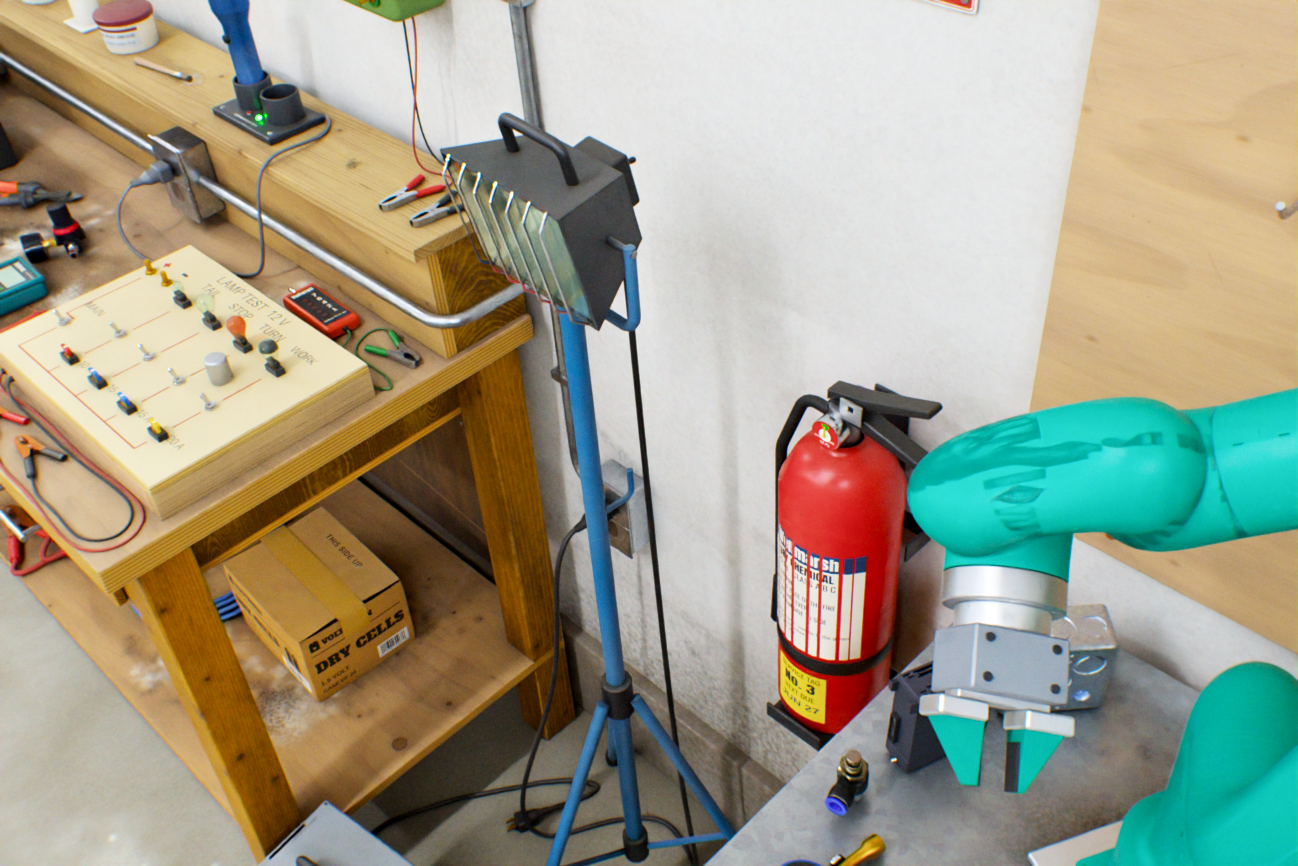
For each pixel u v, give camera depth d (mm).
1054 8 997
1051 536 813
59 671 2509
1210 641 1207
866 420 1262
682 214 1454
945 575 837
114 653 2242
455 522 2385
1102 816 1124
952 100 1109
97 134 2239
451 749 2304
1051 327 1130
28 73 2251
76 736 2387
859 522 1300
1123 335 1080
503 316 1732
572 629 2236
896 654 1586
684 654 2002
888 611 1421
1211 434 743
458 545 2412
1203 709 882
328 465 1733
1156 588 1222
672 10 1302
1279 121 897
